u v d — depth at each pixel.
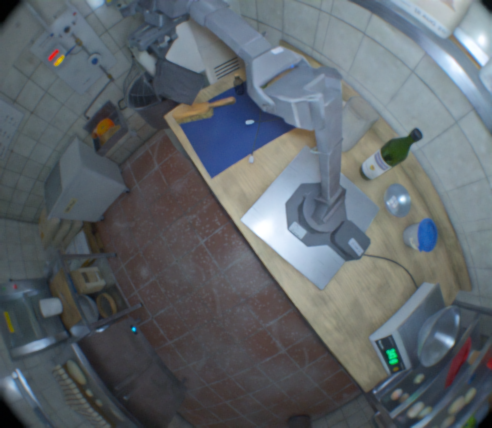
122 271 1.503
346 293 0.519
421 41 0.093
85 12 0.302
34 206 1.016
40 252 1.065
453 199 0.394
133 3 0.140
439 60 0.090
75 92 0.733
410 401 0.252
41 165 0.868
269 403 1.165
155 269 1.477
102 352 0.746
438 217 0.485
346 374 1.154
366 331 0.485
